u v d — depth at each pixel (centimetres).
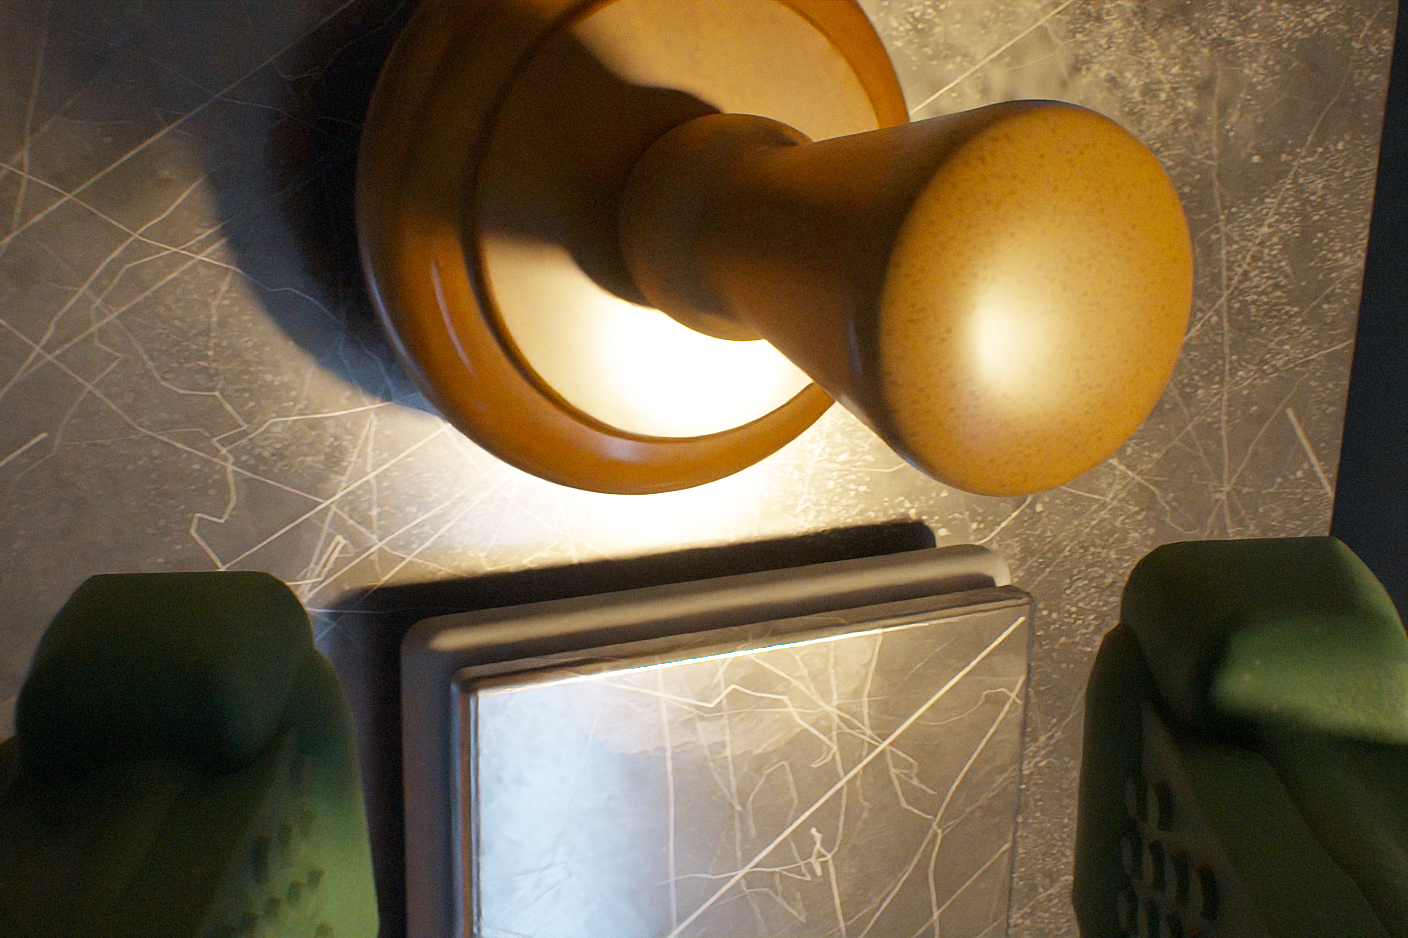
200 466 28.9
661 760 30.5
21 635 28.3
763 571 33.4
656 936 31.5
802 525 35.0
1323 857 8.6
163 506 28.8
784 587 32.6
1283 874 8.5
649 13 25.4
